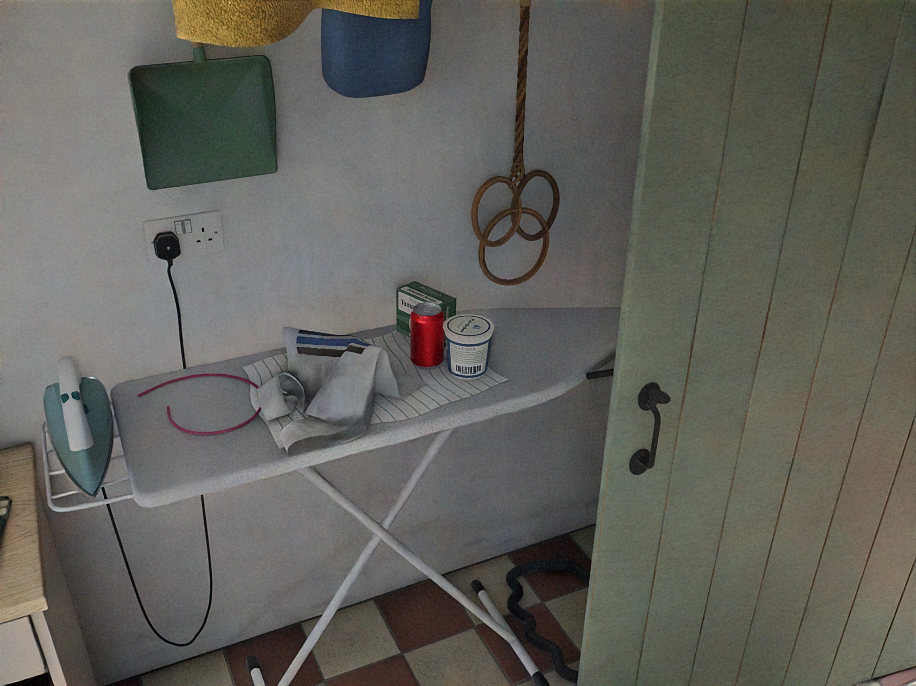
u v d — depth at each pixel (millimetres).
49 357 1680
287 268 1811
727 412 1519
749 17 1168
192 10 604
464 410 1592
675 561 1674
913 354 1592
